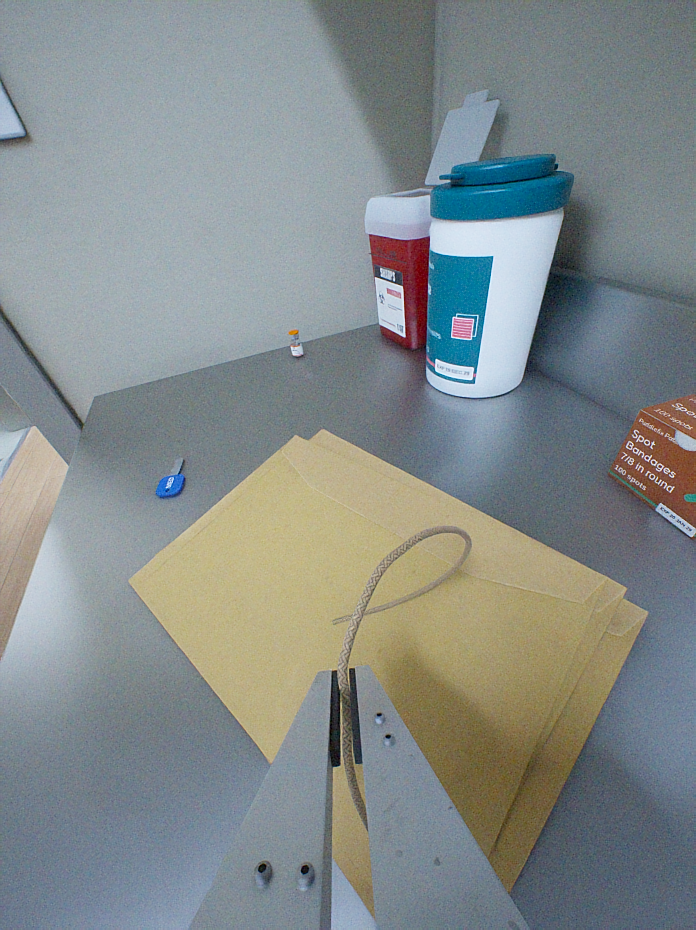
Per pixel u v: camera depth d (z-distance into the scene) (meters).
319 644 0.198
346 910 0.132
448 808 0.059
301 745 0.078
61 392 0.509
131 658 0.214
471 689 0.170
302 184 0.458
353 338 0.537
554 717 0.159
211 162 0.416
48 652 0.222
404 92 0.436
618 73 0.270
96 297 0.456
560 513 0.255
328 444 0.316
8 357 0.453
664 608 0.199
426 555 0.221
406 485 0.262
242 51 0.371
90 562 0.273
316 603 0.214
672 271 0.280
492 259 0.288
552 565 0.201
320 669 0.189
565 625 0.180
